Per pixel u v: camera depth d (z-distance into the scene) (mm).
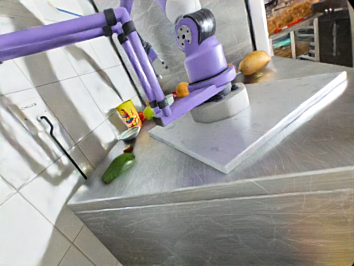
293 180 208
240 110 373
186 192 272
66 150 481
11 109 376
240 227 280
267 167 231
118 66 910
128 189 342
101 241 470
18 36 225
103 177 406
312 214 226
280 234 262
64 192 440
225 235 302
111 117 722
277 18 1793
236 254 322
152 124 663
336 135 226
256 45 735
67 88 548
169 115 319
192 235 331
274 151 250
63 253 398
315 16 1529
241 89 369
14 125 380
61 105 508
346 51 1501
